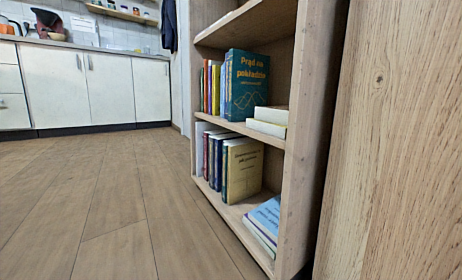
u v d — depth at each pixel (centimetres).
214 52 77.9
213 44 71.0
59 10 180.9
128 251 49.3
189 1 67.9
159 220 61.4
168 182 86.8
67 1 183.2
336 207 32.1
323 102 34.1
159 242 52.5
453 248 20.3
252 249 44.0
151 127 207.5
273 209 52.0
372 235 27.4
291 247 36.4
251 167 64.1
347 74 28.9
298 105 29.3
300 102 29.5
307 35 27.6
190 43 70.9
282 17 43.9
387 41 24.2
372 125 26.4
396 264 25.1
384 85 24.8
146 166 104.1
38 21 163.2
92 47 158.7
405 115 23.1
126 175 92.6
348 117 29.2
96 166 102.2
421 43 21.4
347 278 31.3
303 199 36.0
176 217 63.0
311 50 28.9
